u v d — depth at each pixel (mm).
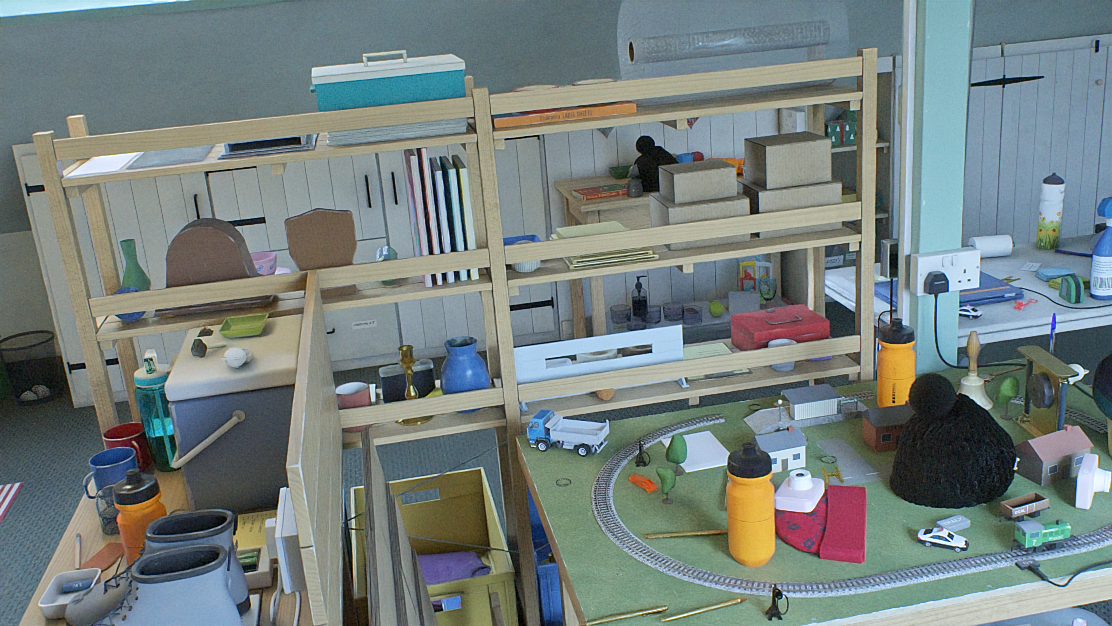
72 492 3823
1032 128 5054
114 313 2165
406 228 4636
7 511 3718
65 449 4198
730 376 2513
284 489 1537
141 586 1440
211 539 1549
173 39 3730
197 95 4141
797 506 1803
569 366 2456
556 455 2147
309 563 1362
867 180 2384
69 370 4538
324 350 2104
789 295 4980
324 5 3684
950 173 2296
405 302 4731
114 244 4429
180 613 1459
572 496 1977
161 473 2147
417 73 2163
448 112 2172
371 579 1686
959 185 2308
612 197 4270
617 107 2287
